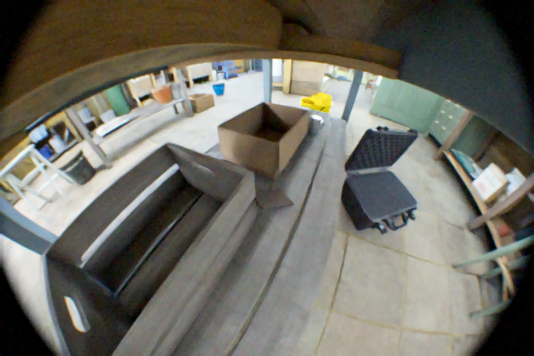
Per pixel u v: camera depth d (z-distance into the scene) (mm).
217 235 210
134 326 78
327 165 582
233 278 283
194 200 435
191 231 356
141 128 1502
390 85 1463
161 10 59
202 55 317
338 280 436
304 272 293
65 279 96
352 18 203
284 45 236
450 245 416
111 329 101
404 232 542
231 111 1698
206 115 1634
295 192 478
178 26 77
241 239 337
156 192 369
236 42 141
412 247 475
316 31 397
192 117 1616
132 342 66
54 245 107
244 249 338
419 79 102
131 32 52
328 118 977
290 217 409
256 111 684
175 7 65
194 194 453
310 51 223
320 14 223
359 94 3031
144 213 341
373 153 583
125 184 271
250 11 130
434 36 63
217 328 198
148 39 65
